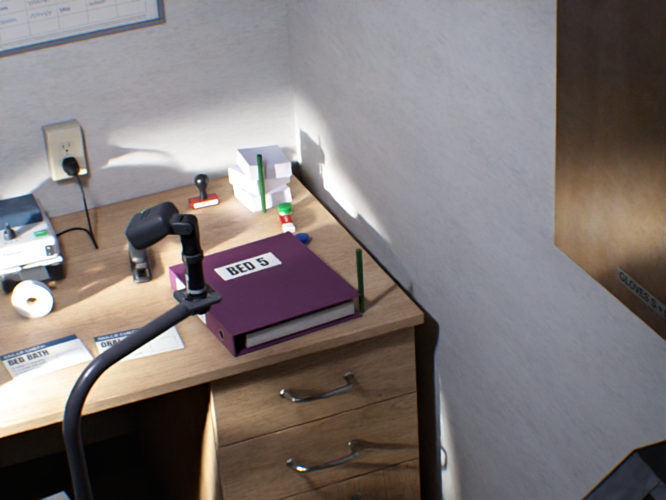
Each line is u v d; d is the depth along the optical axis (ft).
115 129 11.147
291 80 11.517
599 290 7.931
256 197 11.097
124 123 11.152
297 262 10.191
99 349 9.708
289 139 11.746
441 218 9.593
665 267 5.083
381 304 10.003
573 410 8.564
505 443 9.564
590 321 8.110
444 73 8.999
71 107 10.933
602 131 5.238
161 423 11.353
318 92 11.053
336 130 10.913
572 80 5.338
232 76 11.313
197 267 8.045
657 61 4.803
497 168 8.676
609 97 5.135
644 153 5.021
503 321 9.131
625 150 5.129
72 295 10.294
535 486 9.305
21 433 12.039
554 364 8.641
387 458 10.443
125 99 11.067
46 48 10.652
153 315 10.031
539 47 7.851
